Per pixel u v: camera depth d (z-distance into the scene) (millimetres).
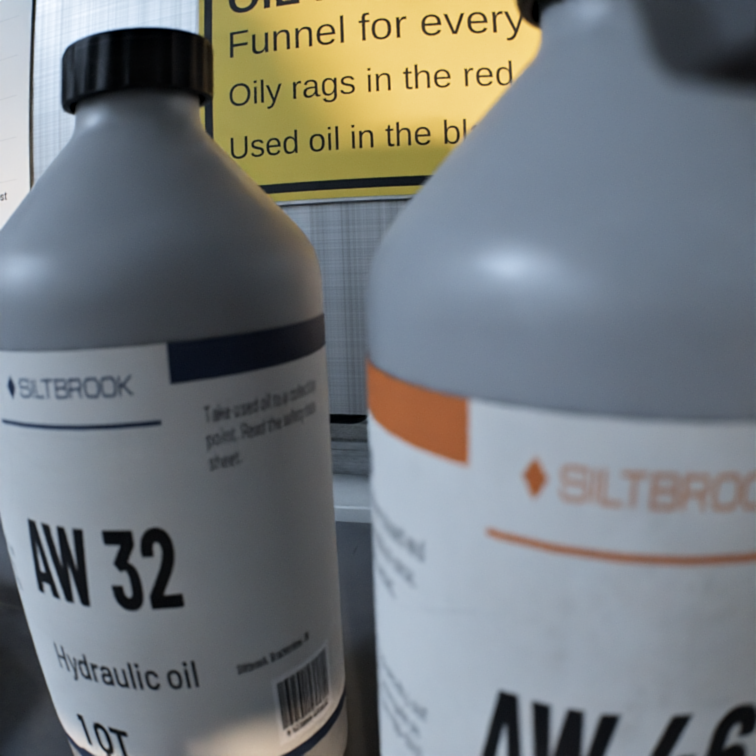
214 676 148
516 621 79
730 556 66
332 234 455
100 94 146
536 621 77
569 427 70
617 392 67
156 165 141
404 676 100
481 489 79
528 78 92
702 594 68
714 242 63
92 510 134
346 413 480
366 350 467
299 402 156
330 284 463
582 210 70
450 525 84
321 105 433
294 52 428
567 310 69
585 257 68
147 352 129
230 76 441
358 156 435
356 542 365
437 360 82
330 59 424
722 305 62
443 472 84
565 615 74
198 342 134
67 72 145
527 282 71
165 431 134
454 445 81
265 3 424
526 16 105
